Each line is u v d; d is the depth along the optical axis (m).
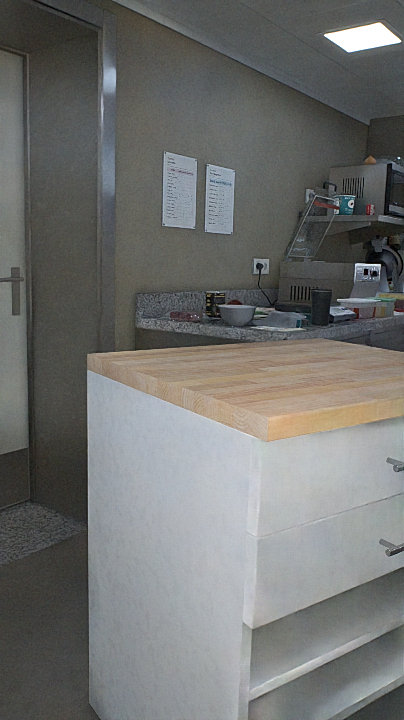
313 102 3.575
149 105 2.509
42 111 2.492
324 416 0.942
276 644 1.123
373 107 3.905
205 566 1.043
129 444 1.252
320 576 1.017
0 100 2.464
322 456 0.972
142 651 1.272
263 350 1.534
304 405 0.953
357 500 1.041
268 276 3.416
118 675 1.386
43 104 2.483
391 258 3.857
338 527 1.023
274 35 2.713
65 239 2.492
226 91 2.905
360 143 4.151
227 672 1.010
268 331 2.220
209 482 1.014
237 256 3.151
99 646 1.468
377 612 1.236
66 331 2.555
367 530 1.071
